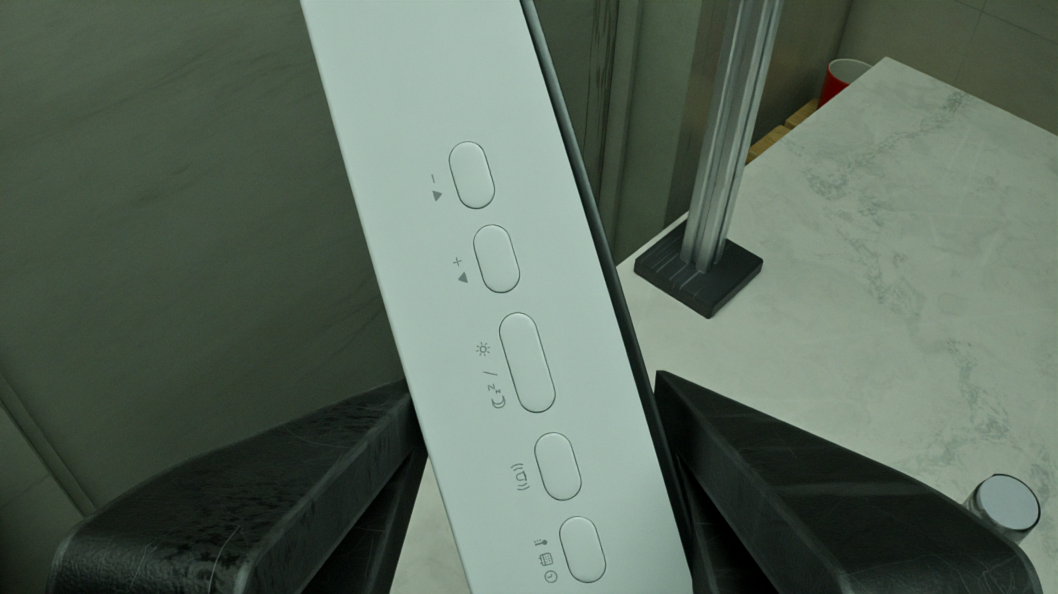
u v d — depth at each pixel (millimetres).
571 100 1027
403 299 125
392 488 124
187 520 78
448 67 124
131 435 763
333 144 769
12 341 613
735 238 549
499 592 124
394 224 125
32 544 589
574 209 122
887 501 84
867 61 1307
